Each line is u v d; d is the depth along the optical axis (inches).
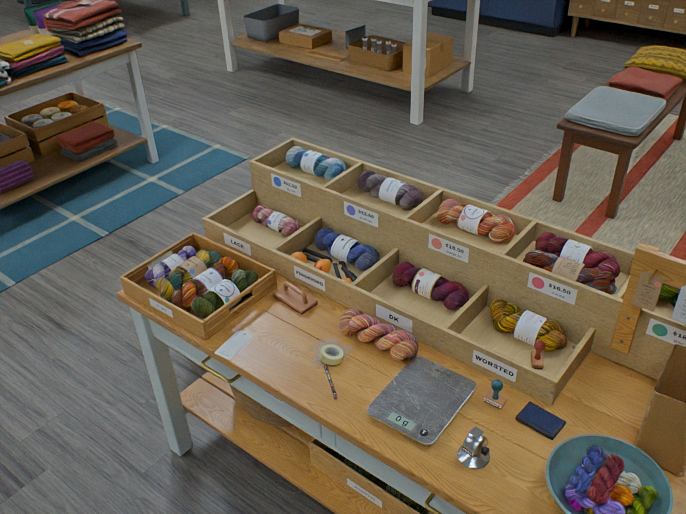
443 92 184.35
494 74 193.76
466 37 175.62
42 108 155.30
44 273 122.68
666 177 142.81
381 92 185.79
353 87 189.38
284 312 70.25
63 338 108.21
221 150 160.00
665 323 57.52
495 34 222.27
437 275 69.86
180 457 88.56
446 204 73.15
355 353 64.97
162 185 147.20
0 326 111.12
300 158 84.11
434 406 58.35
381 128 167.26
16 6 269.55
